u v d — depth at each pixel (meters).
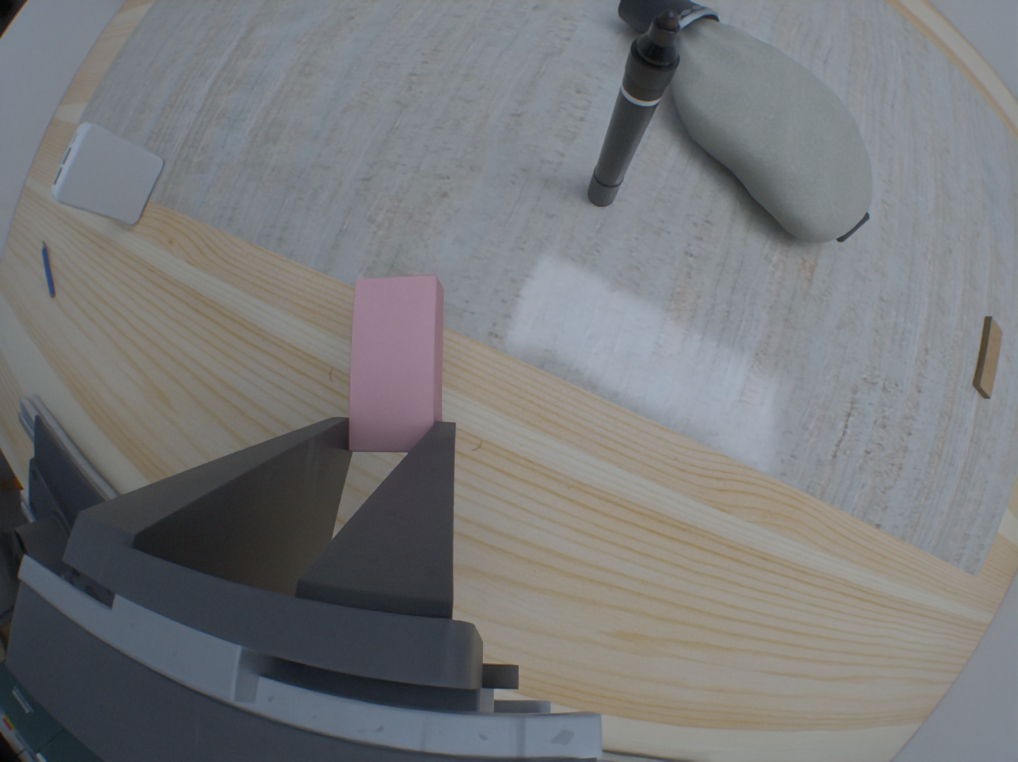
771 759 0.246
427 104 0.223
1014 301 0.214
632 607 0.238
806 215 0.180
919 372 0.223
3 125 0.144
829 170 0.168
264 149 0.227
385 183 0.227
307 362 0.235
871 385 0.225
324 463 0.114
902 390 0.225
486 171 0.225
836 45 0.209
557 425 0.233
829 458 0.229
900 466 0.228
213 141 0.227
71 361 0.242
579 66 0.219
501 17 0.218
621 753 0.246
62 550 0.188
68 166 0.136
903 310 0.221
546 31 0.218
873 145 0.214
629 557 0.236
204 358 0.237
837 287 0.223
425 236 0.228
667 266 0.226
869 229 0.219
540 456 0.234
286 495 0.090
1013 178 0.203
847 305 0.223
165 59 0.222
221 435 0.239
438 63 0.221
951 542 0.229
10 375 0.248
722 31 0.173
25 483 0.256
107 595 0.205
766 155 0.176
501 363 0.232
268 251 0.232
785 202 0.184
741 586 0.236
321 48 0.221
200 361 0.237
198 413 0.239
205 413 0.239
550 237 0.226
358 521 0.059
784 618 0.237
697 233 0.224
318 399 0.236
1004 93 0.193
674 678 0.241
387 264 0.229
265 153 0.227
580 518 0.236
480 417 0.234
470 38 0.219
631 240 0.225
